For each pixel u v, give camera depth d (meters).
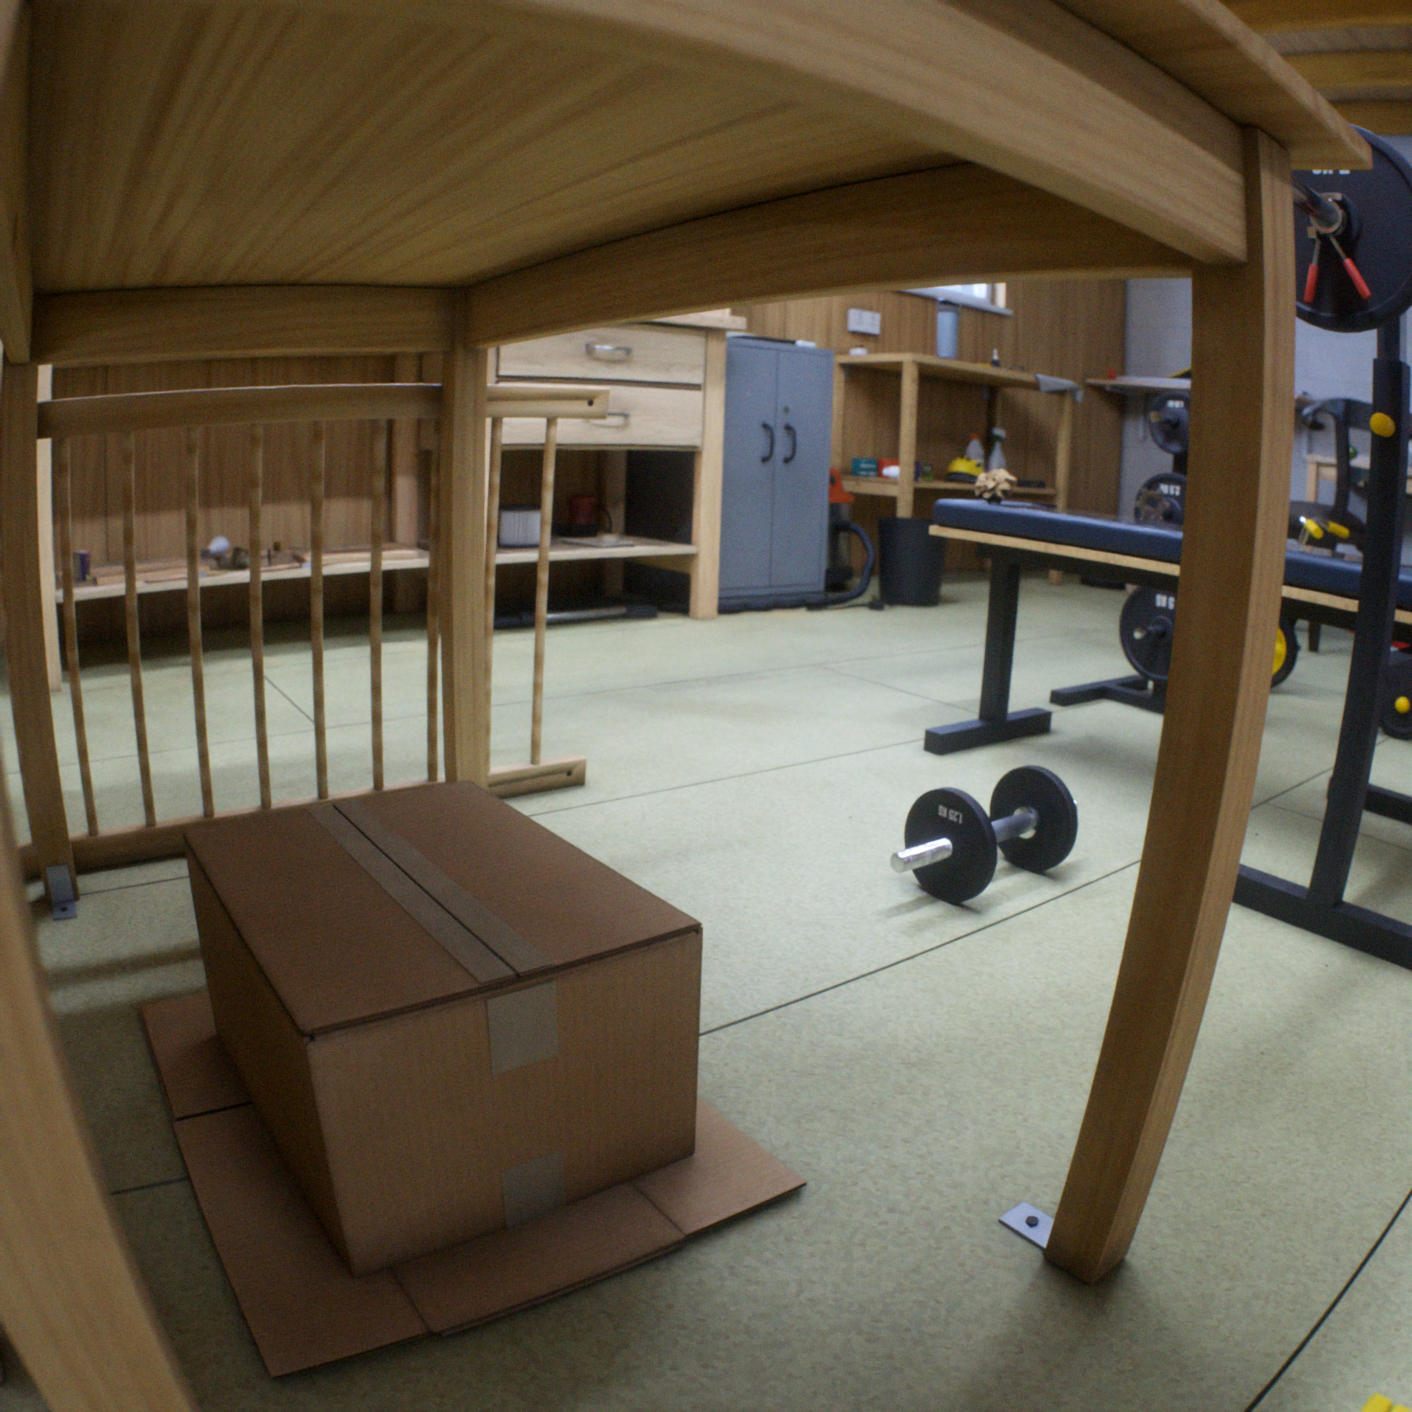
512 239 0.922
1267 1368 0.498
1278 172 0.435
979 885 1.189
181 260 0.878
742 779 1.678
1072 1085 0.851
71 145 0.466
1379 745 1.997
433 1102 0.595
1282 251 0.448
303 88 0.449
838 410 3.998
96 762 1.618
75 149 0.475
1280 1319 0.539
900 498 3.783
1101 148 0.358
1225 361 0.469
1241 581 0.485
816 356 3.298
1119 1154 0.582
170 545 2.732
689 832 1.445
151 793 1.228
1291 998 0.973
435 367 2.864
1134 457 5.213
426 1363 0.534
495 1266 0.615
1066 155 0.346
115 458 2.569
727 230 0.797
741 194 0.736
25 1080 0.199
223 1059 0.819
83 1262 0.214
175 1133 0.722
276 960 0.609
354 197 0.711
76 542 2.558
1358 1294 0.543
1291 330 0.466
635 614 3.116
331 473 2.974
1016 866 1.347
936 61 0.299
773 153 0.615
